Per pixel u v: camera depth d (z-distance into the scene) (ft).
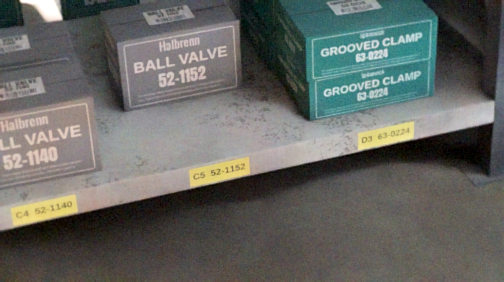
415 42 4.718
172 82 4.930
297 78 4.841
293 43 4.759
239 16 5.681
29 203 4.397
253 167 4.645
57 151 4.447
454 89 4.971
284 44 4.905
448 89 4.973
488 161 5.043
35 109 4.334
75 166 4.502
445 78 5.057
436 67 5.146
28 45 4.770
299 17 4.731
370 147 4.783
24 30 4.895
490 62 4.840
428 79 4.875
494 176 5.072
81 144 4.462
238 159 4.601
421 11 4.727
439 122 4.835
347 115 4.825
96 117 4.905
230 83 5.023
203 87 4.990
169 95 4.956
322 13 4.753
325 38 4.596
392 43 4.691
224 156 4.597
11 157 4.403
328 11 4.766
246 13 5.381
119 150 4.671
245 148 4.641
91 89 5.117
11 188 4.471
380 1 4.826
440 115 4.819
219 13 4.951
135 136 4.759
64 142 4.437
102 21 5.013
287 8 4.808
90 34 5.586
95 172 4.540
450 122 4.854
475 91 4.948
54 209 4.442
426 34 4.713
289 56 4.859
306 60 4.623
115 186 4.482
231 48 4.942
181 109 4.930
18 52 4.723
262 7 5.127
